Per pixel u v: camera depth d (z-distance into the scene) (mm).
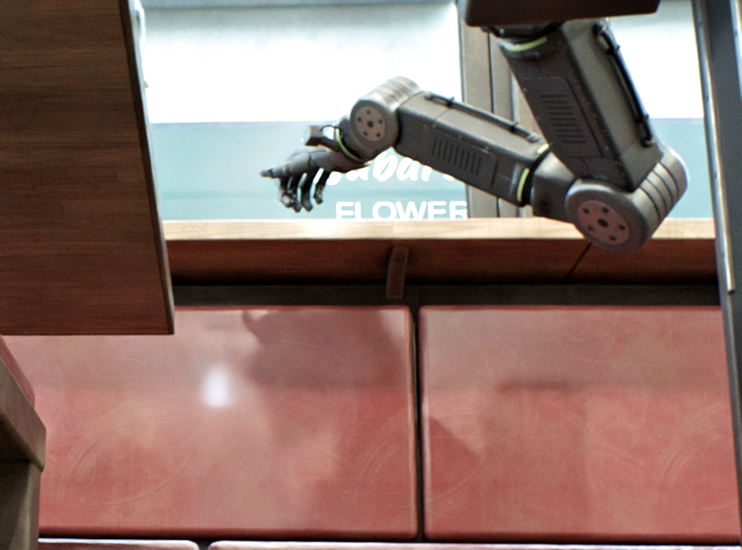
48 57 879
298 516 1773
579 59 1165
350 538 1768
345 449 1787
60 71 897
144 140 996
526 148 1353
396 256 1765
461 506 1754
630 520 1728
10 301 1371
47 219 1154
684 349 1772
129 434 1822
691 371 1765
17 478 805
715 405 1751
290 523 1772
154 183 1082
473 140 1376
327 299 1876
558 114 1226
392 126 1431
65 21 834
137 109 948
